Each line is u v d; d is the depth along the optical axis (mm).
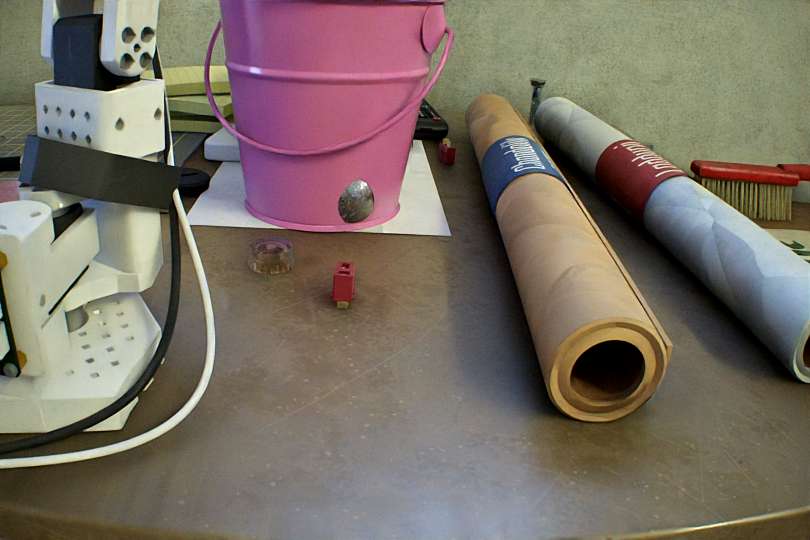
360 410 252
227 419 240
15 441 193
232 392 256
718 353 304
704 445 238
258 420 241
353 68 362
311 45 352
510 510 206
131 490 198
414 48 378
